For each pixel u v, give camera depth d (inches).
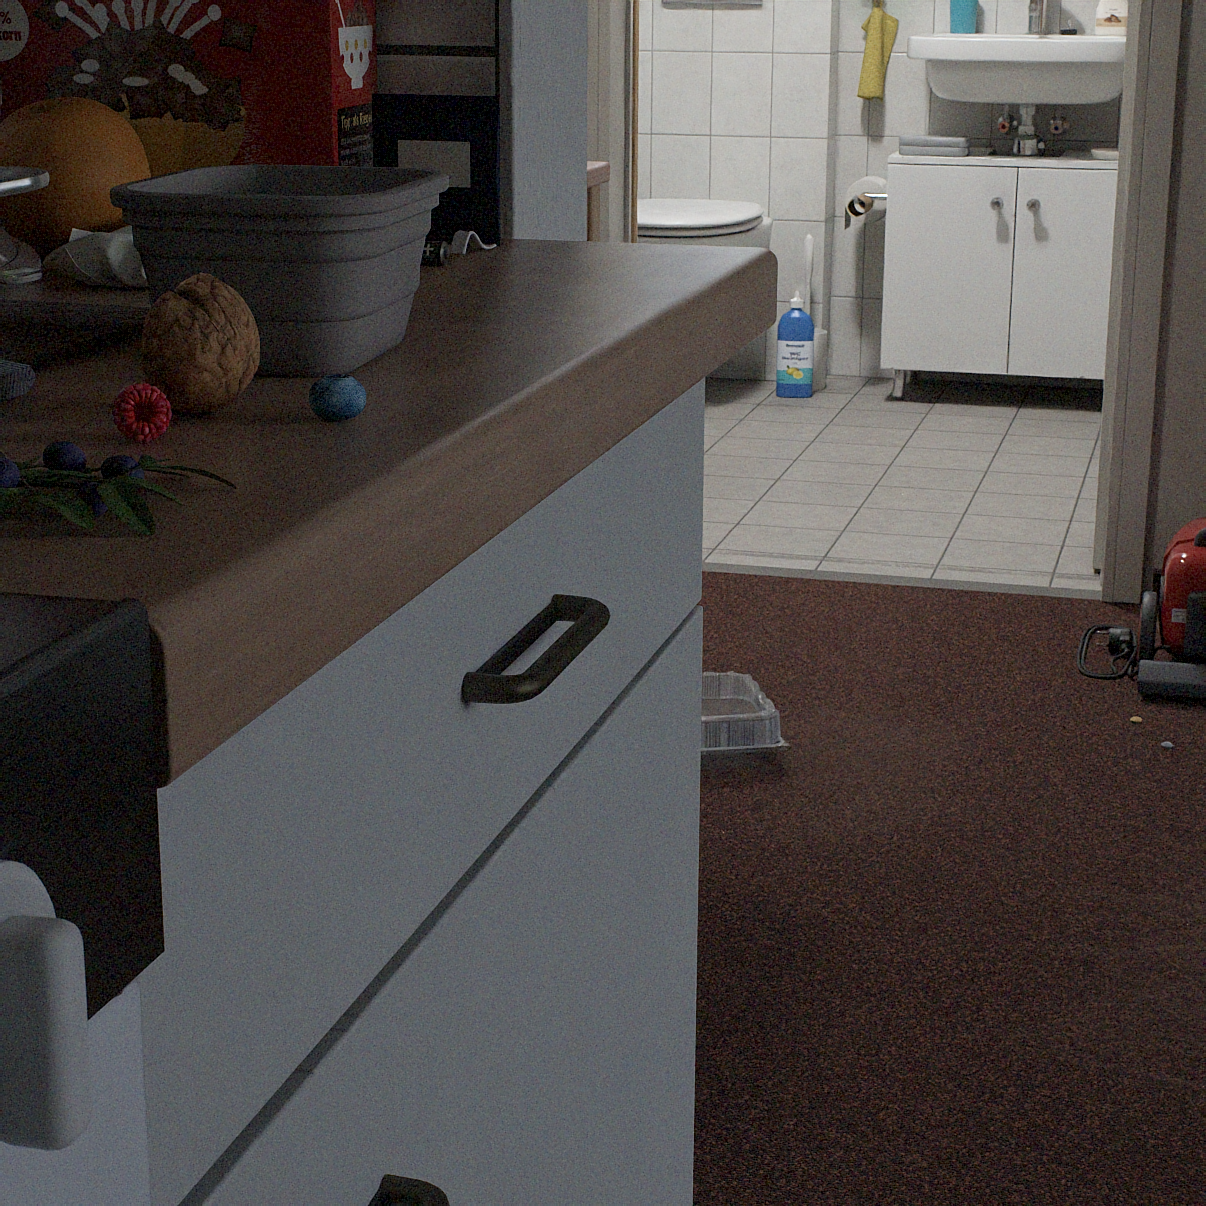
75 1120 14.72
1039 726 126.40
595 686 33.57
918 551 163.61
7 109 41.27
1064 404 218.01
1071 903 102.71
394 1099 26.10
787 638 142.50
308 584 20.72
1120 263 149.18
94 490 20.98
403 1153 26.55
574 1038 33.79
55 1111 14.60
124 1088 18.38
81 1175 17.76
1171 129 142.41
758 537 167.31
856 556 162.14
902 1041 89.53
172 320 25.09
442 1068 27.74
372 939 25.08
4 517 21.15
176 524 20.92
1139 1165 80.41
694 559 39.43
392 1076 25.97
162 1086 20.11
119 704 17.43
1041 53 203.50
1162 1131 82.76
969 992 93.81
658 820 38.10
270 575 19.91
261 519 21.12
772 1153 81.08
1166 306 145.66
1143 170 143.46
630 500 34.77
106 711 17.23
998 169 209.88
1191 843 109.77
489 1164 29.99
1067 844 109.56
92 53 40.67
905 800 115.17
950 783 117.58
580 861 33.36
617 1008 36.27
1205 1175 79.77
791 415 212.05
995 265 212.15
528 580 29.84
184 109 40.58
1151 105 142.35
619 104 153.52
